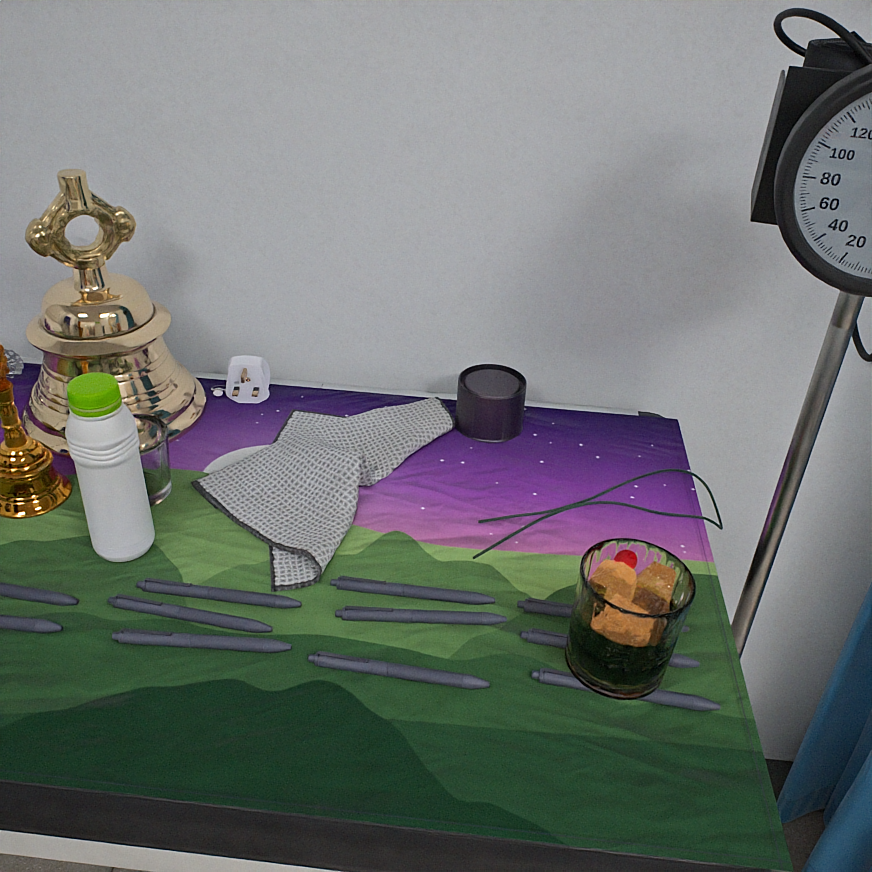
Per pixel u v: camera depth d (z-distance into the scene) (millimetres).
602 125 878
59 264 1026
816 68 605
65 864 1311
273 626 711
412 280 992
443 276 985
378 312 1019
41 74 906
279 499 842
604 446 954
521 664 688
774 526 782
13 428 792
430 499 862
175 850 622
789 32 815
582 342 1013
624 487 892
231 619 701
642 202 916
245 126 914
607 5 818
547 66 852
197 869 666
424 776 600
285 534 799
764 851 564
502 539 810
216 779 592
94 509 731
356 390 1036
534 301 991
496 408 926
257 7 849
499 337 1021
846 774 1248
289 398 1012
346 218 959
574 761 615
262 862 651
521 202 929
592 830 571
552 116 878
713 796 596
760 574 814
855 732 1233
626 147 887
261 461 885
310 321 1034
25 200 986
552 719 645
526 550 803
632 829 573
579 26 830
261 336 1052
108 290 880
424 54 858
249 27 860
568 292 981
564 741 629
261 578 758
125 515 738
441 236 959
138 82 901
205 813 590
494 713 647
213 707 642
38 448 814
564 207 928
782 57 827
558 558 796
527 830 570
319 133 911
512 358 1034
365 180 933
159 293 1034
